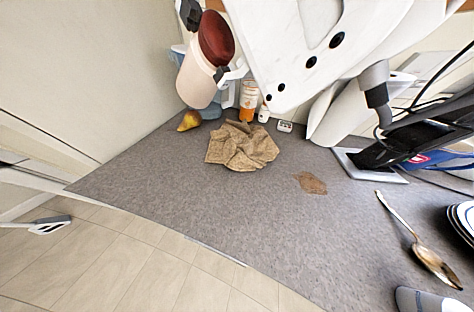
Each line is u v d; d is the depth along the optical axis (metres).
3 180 0.590
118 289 0.826
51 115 0.280
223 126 0.499
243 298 0.823
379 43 0.070
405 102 0.443
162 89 0.481
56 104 0.281
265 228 0.280
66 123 0.298
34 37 0.252
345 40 0.072
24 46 0.247
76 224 1.025
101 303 0.798
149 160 0.378
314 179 0.381
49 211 1.079
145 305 0.791
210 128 0.511
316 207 0.324
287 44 0.083
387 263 0.269
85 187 0.314
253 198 0.324
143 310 0.781
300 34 0.079
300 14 0.077
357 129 0.536
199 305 0.795
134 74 0.383
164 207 0.293
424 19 0.069
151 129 0.485
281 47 0.085
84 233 0.991
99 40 0.311
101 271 0.871
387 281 0.252
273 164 0.408
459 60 0.355
